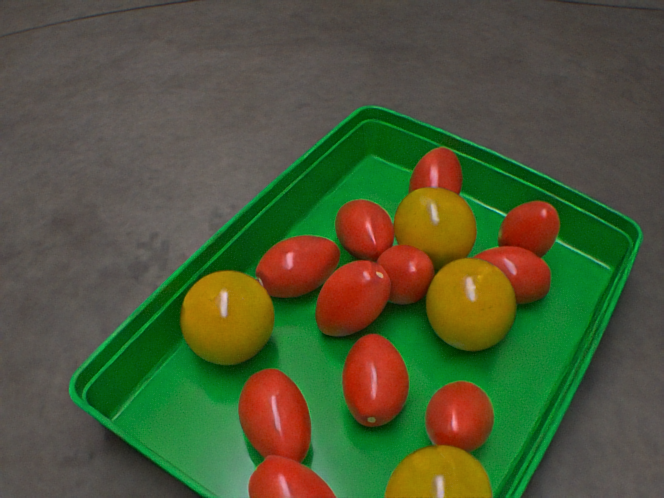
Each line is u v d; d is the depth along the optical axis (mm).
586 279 566
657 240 594
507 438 488
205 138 704
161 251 613
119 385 512
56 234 639
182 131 715
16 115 778
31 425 523
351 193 636
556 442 486
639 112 719
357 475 481
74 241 631
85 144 720
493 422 459
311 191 612
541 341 532
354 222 547
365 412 468
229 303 481
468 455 413
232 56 805
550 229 517
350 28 836
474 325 480
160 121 731
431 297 497
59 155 714
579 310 547
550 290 560
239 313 481
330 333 529
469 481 395
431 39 813
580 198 546
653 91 750
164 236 624
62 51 869
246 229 557
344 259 590
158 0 940
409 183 597
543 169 653
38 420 525
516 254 519
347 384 479
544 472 474
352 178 648
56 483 494
